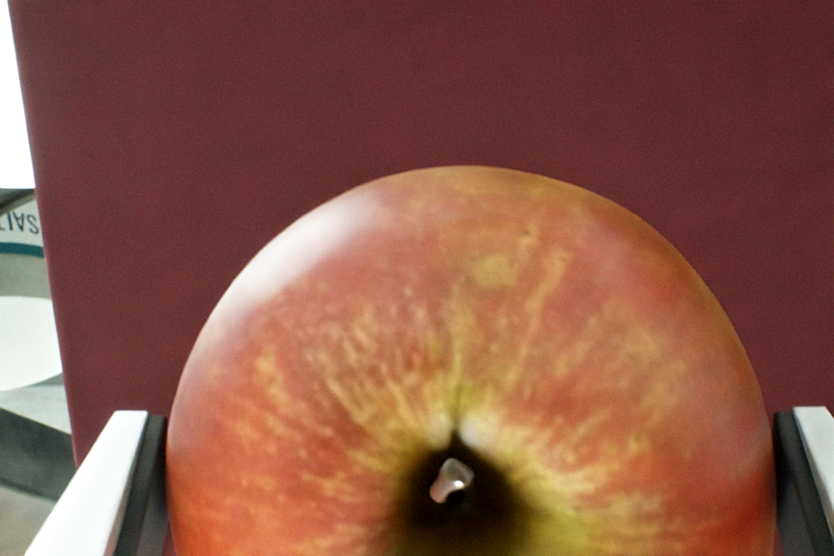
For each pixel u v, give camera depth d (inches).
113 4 13.80
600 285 6.99
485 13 12.90
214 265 12.80
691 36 12.40
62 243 13.19
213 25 13.49
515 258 7.03
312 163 12.86
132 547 7.09
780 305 11.59
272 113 13.09
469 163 12.53
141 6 13.72
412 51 12.95
